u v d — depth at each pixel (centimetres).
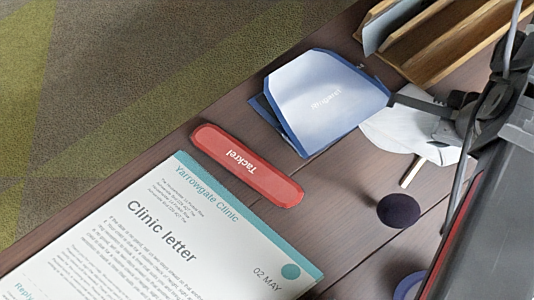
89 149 170.9
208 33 178.6
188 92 174.6
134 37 178.4
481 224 50.3
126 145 171.2
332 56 86.2
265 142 90.8
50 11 180.3
